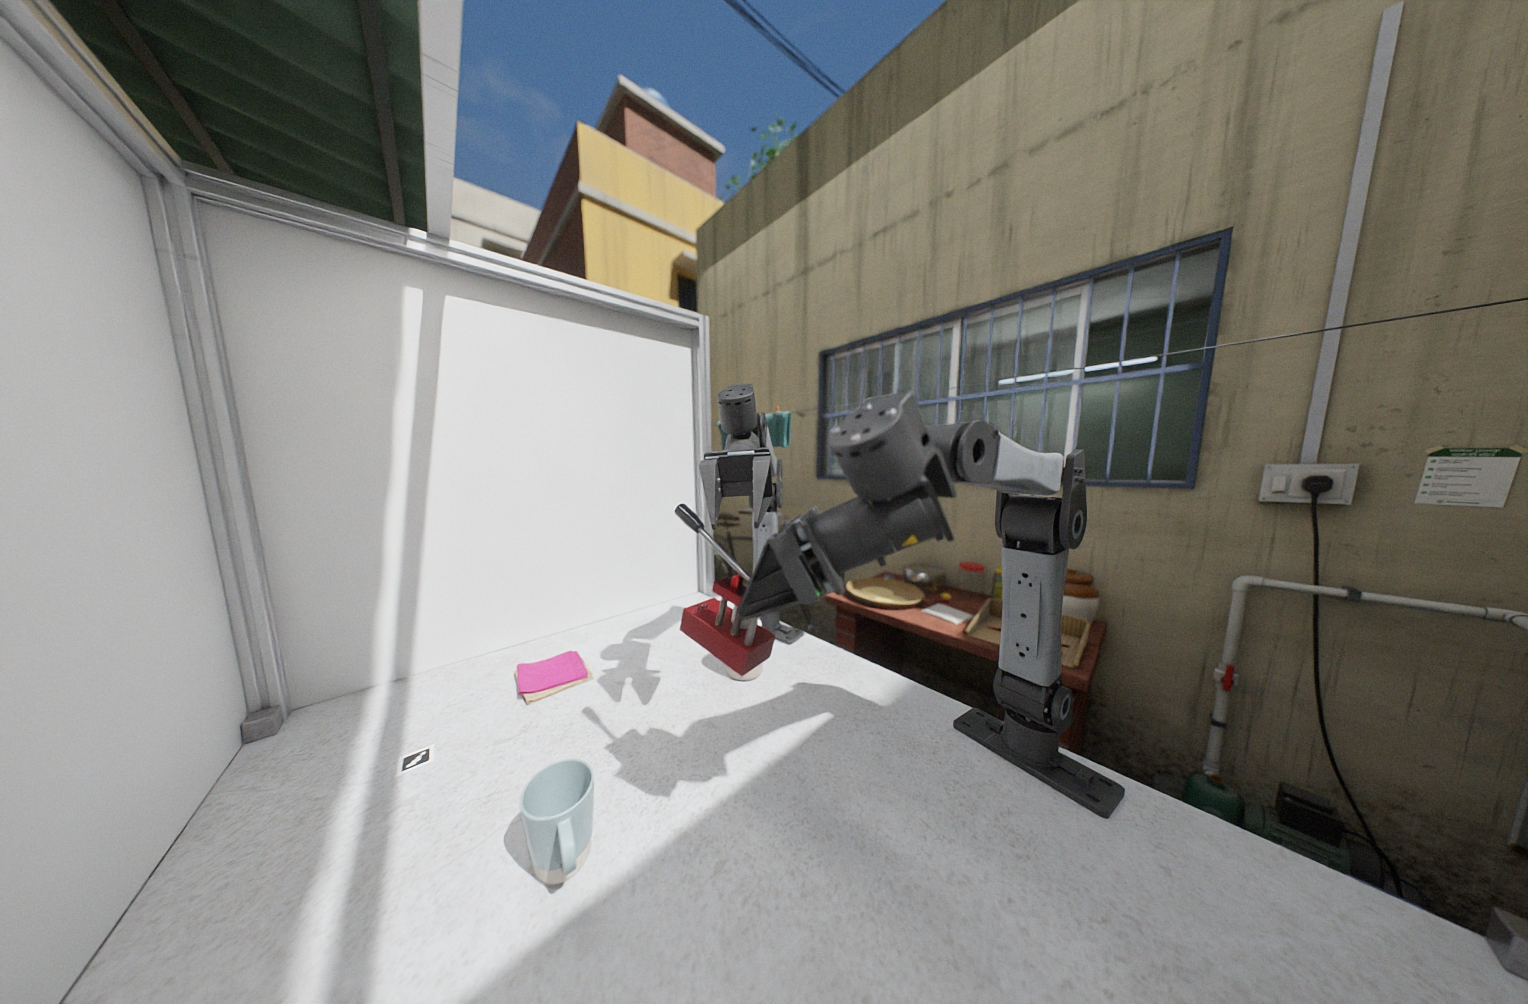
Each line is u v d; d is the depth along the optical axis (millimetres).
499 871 410
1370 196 981
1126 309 1343
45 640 335
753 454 523
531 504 923
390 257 723
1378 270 982
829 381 2405
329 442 692
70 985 323
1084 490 450
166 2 744
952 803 481
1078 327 1491
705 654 867
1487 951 330
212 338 576
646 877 401
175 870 417
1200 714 1289
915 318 1906
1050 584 465
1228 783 1255
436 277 769
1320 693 1089
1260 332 1128
